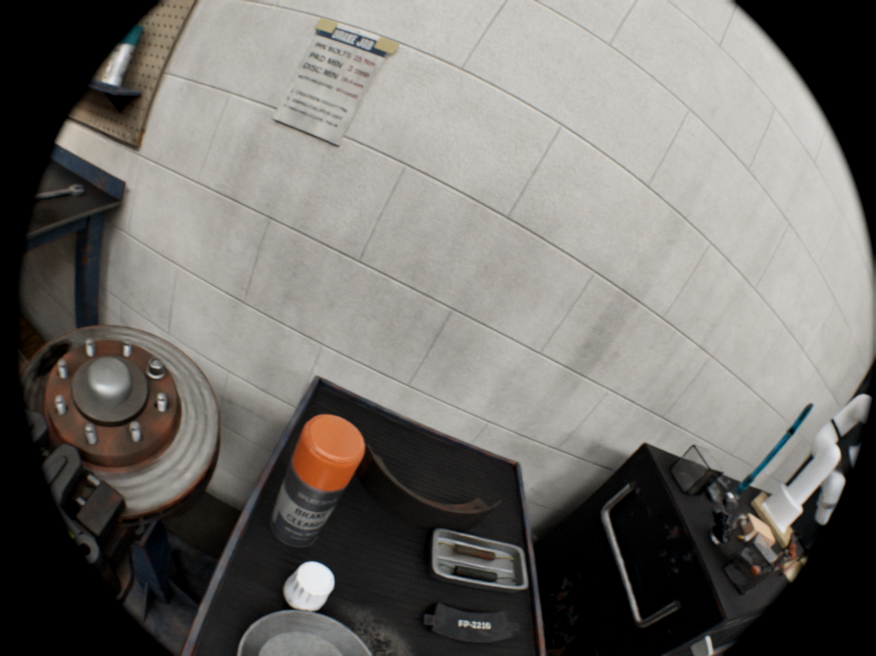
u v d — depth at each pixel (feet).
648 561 1.786
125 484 0.940
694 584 1.384
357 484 1.798
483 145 2.027
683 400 2.718
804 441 3.021
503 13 1.665
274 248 2.310
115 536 0.814
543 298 2.401
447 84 1.879
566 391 2.688
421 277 2.371
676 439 2.898
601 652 1.589
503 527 1.993
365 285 2.403
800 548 2.070
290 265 2.357
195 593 2.364
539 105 1.908
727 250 2.186
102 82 1.396
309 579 0.992
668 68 1.711
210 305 2.493
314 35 1.729
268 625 0.889
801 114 1.637
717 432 2.878
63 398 0.913
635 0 1.522
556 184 2.102
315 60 1.789
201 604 0.838
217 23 1.618
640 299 2.376
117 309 2.539
